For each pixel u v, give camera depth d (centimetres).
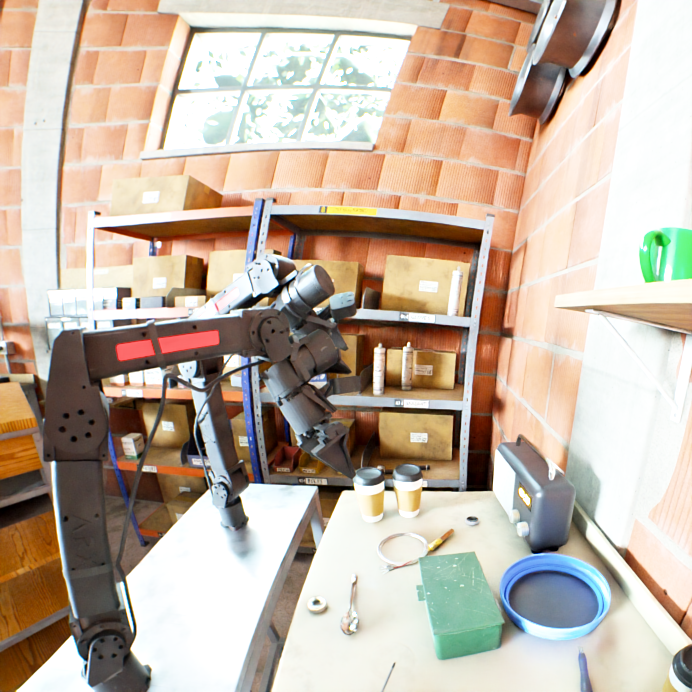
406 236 151.5
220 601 32.0
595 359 73.7
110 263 74.3
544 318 115.5
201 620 27.1
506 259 179.2
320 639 32.0
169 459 97.5
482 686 33.0
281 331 33.0
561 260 102.4
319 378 129.4
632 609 50.7
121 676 12.0
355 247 145.2
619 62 66.7
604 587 52.7
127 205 55.1
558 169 111.7
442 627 34.8
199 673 20.3
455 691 31.4
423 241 155.9
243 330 28.5
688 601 45.7
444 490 175.3
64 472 10.2
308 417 38.7
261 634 32.8
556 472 65.1
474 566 47.3
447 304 154.2
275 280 38.8
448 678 33.0
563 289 99.5
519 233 165.5
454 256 167.8
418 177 145.5
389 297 142.6
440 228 138.5
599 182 79.2
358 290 140.0
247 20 63.4
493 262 177.0
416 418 164.6
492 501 79.5
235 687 21.8
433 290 149.5
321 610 36.3
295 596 114.5
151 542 94.0
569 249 97.1
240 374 114.1
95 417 12.5
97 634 10.9
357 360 147.0
